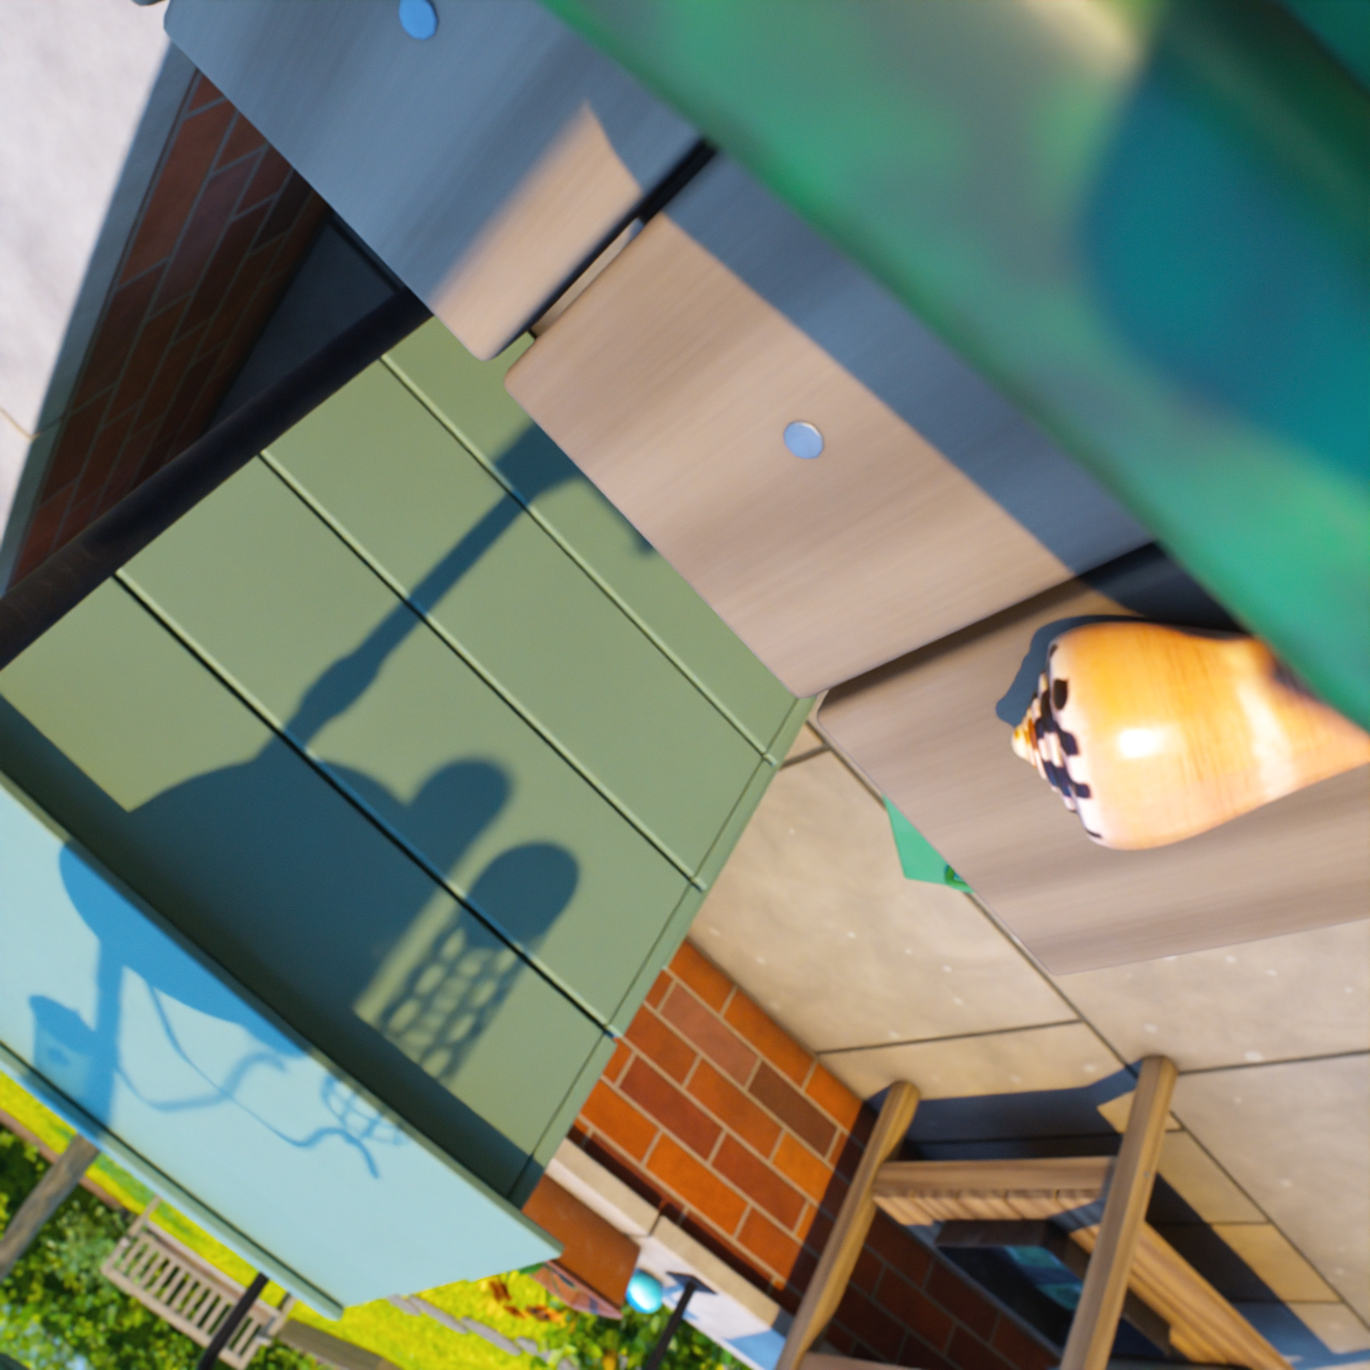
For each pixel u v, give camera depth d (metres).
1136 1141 1.532
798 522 0.188
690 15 0.057
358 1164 0.877
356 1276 1.015
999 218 0.057
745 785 1.205
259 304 1.368
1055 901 0.221
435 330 1.149
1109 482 0.067
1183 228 0.053
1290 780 0.151
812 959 1.870
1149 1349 1.692
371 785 0.954
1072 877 0.214
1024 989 1.662
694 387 0.180
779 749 1.251
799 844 1.674
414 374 1.116
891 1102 1.985
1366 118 0.051
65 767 0.808
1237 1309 2.052
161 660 0.878
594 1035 1.003
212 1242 11.667
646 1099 1.854
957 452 0.166
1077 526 0.164
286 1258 1.036
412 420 1.097
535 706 1.079
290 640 0.950
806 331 0.164
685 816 1.144
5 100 0.717
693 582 0.209
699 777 1.171
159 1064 0.888
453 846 0.981
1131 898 0.210
